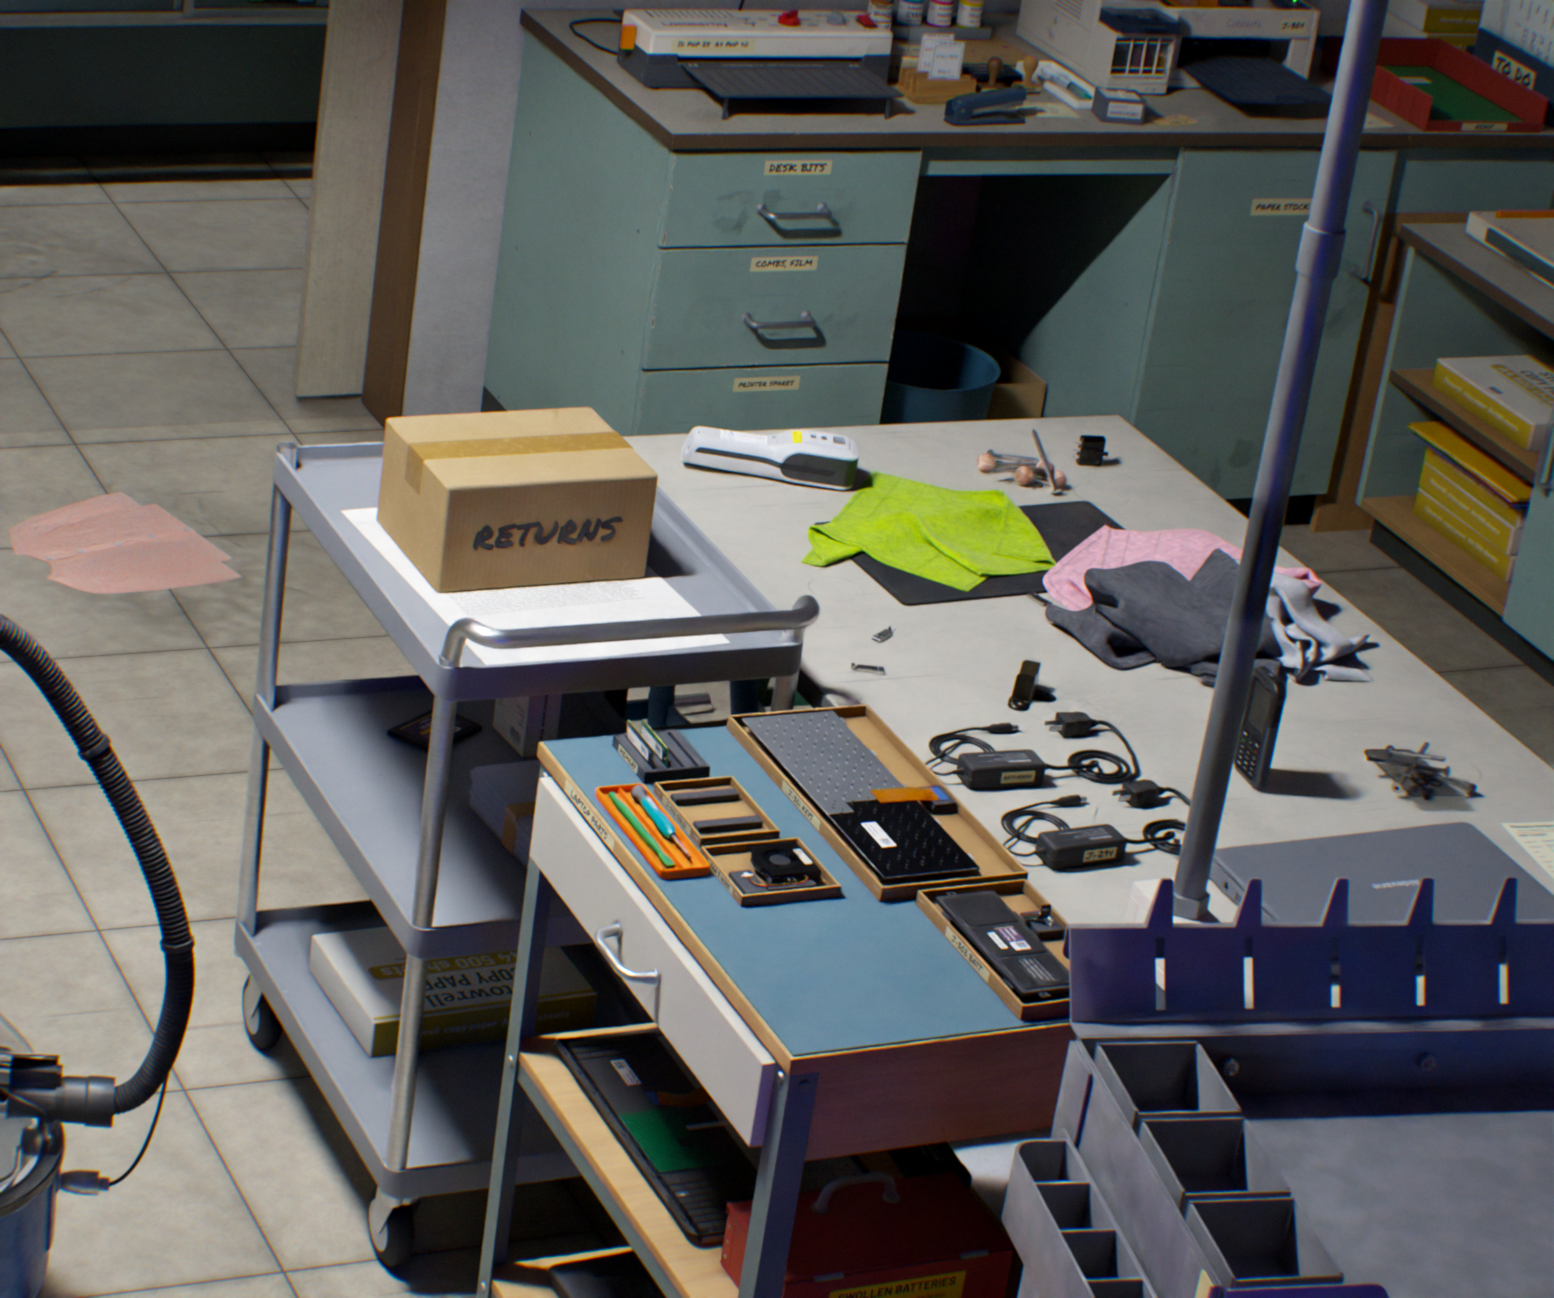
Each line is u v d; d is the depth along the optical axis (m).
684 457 4.728
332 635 5.900
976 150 6.178
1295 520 6.887
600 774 3.852
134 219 7.494
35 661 3.846
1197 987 3.100
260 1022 4.741
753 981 3.517
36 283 7.103
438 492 4.182
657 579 4.330
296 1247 4.399
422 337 6.633
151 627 5.836
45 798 5.294
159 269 7.257
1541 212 6.559
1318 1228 2.939
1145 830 4.007
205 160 7.879
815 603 4.117
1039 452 4.836
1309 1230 2.836
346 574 4.253
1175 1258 2.820
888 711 4.194
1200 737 4.245
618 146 6.111
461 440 4.280
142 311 7.043
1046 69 6.470
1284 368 3.371
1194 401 6.577
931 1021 3.495
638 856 3.705
